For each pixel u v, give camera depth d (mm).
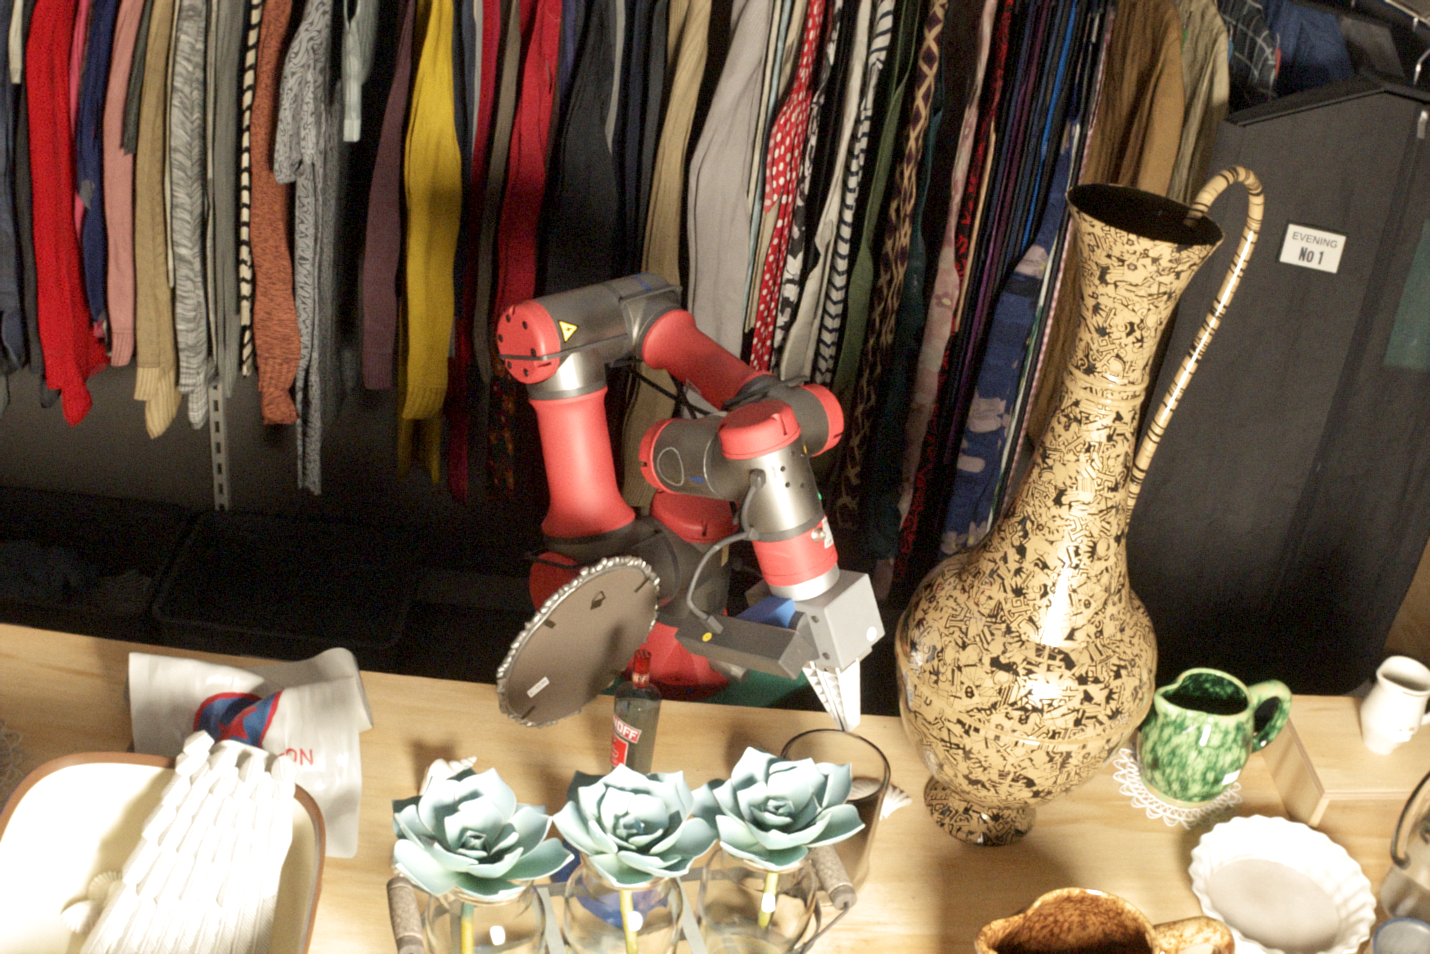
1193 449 2056
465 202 2028
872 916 1170
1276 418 2022
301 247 2102
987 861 1242
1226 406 2021
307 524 2947
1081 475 1083
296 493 2974
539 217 2062
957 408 2236
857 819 987
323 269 2273
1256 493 2078
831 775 999
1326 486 2076
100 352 2259
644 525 1417
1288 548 2124
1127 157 2064
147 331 2008
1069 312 2355
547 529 1363
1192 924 988
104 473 2935
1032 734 1116
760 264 2122
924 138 2075
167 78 1926
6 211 1949
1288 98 1825
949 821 1269
